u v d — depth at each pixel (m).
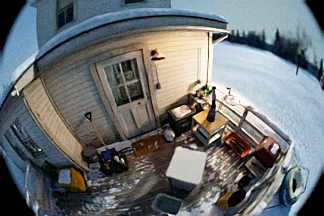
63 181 1.034
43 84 1.063
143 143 2.523
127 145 2.499
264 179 1.046
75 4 1.527
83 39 1.009
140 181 1.739
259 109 2.460
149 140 2.588
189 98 2.828
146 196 1.471
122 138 2.542
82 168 1.621
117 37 1.184
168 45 1.920
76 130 1.878
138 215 1.129
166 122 2.965
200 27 1.533
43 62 0.775
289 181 0.452
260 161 1.116
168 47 1.950
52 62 0.825
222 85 3.874
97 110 1.935
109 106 1.992
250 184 1.247
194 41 2.092
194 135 2.583
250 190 1.121
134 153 2.298
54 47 0.787
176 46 2.003
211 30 1.751
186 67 2.347
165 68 2.158
